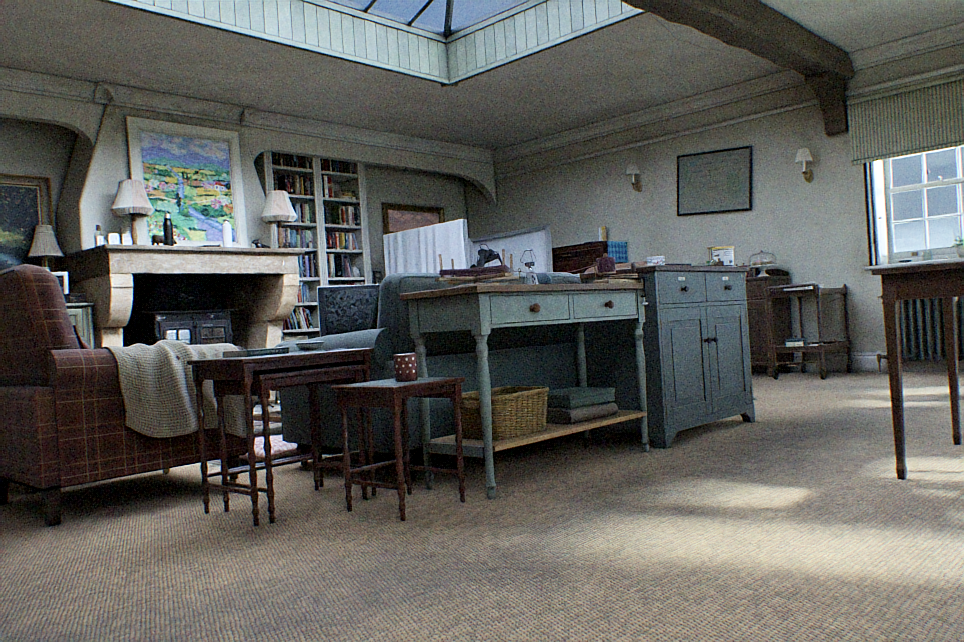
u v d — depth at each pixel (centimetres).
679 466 313.7
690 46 614.9
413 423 314.1
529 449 378.9
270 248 687.8
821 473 284.1
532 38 596.0
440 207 954.6
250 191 711.2
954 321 320.4
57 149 646.7
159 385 301.1
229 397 321.2
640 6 462.6
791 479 277.5
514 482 303.3
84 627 175.2
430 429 320.5
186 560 223.9
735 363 410.7
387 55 612.3
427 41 644.2
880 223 662.1
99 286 590.5
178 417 300.5
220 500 305.1
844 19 577.3
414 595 182.3
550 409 328.9
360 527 249.0
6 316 292.1
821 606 160.0
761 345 682.8
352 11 587.7
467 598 178.1
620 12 541.1
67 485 279.3
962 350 618.0
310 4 562.1
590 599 172.4
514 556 207.7
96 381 285.8
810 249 697.0
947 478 263.8
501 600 175.4
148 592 197.1
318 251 788.1
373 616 170.6
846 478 273.5
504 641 152.7
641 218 815.6
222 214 685.3
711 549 202.7
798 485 267.7
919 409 427.9
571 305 314.2
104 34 517.0
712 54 637.6
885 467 287.2
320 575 202.0
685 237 781.5
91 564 226.1
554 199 893.6
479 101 729.4
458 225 739.4
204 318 666.5
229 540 243.2
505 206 945.8
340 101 701.1
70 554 238.7
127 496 325.4
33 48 532.9
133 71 590.2
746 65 672.4
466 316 280.4
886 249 671.4
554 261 840.5
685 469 307.0
